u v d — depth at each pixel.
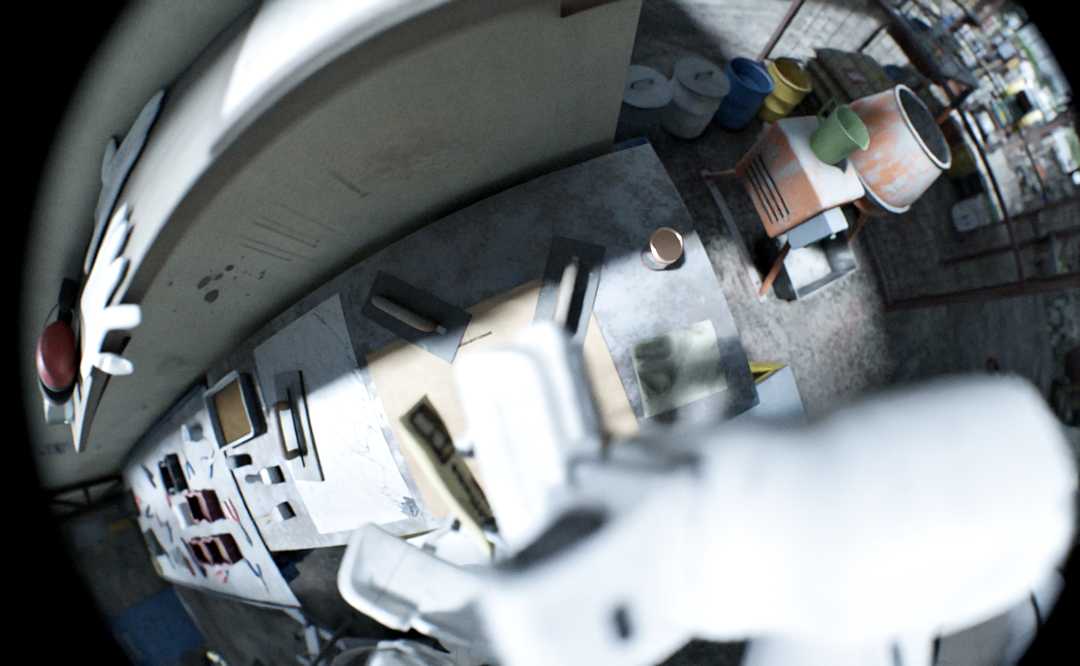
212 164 0.083
